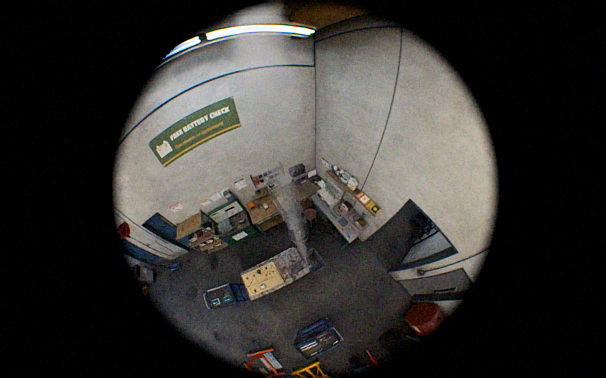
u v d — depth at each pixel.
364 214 2.527
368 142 1.681
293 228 0.278
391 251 2.745
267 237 3.328
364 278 2.378
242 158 2.227
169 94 0.642
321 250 3.034
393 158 1.410
